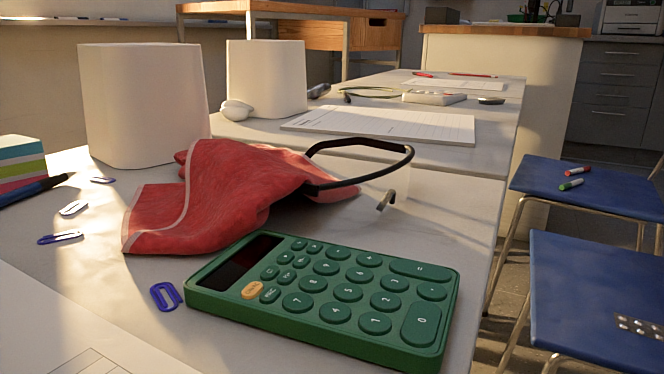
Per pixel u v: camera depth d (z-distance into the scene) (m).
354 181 0.303
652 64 2.809
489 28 1.715
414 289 0.227
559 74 1.677
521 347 1.271
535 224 1.892
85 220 0.329
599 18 2.956
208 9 1.654
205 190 0.318
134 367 0.184
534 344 0.618
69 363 0.185
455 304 0.235
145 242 0.276
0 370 0.180
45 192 0.384
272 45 0.683
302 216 0.344
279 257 0.252
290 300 0.212
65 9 1.644
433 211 0.358
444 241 0.307
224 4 1.583
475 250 0.295
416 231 0.322
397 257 0.258
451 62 1.836
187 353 0.196
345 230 0.321
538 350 1.259
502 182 0.432
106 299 0.233
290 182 0.293
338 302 0.211
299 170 0.318
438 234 0.317
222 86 2.611
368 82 1.270
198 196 0.322
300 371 0.187
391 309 0.207
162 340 0.204
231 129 0.640
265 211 0.291
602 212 1.175
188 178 0.333
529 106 1.758
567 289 0.742
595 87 2.991
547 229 2.056
